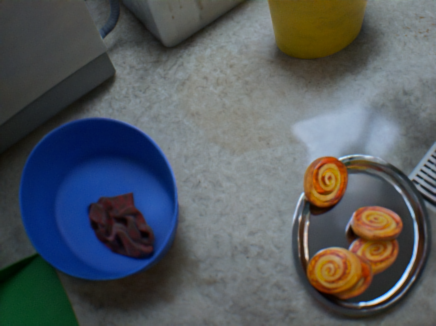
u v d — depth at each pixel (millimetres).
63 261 599
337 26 1072
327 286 606
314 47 1113
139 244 725
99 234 724
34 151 777
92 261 679
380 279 641
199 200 842
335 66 1127
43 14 845
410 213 763
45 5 839
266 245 747
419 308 560
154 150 826
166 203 831
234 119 1016
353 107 1016
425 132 930
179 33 1211
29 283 612
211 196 850
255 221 796
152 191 857
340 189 813
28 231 601
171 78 1133
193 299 630
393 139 929
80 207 804
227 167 909
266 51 1190
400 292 588
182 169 908
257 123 1002
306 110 1022
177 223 726
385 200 803
